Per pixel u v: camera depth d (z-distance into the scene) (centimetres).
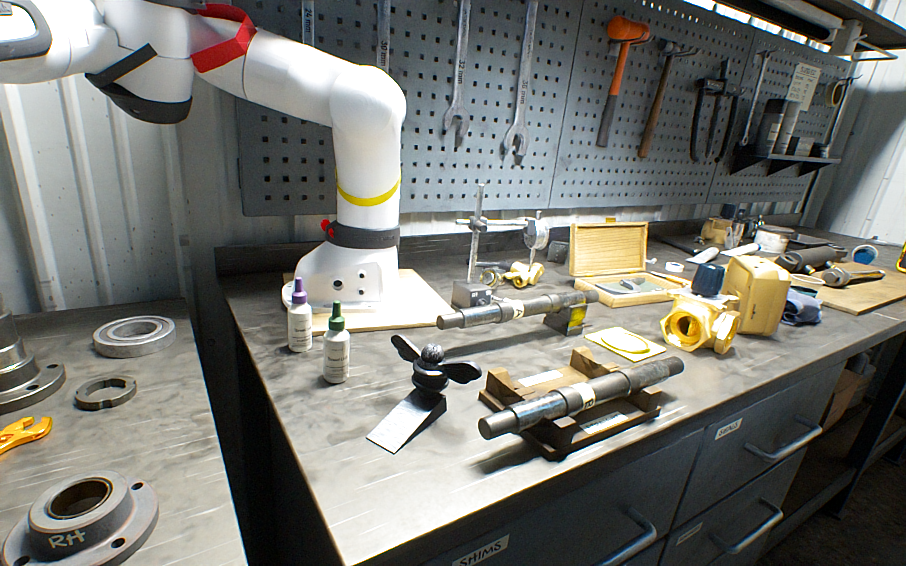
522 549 52.5
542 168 132.1
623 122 138.5
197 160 89.4
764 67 159.8
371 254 79.3
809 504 143.4
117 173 83.6
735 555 103.9
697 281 78.7
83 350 69.9
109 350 68.1
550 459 49.3
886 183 211.5
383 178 75.3
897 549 156.7
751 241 177.0
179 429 55.0
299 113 75.0
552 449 49.3
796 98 185.1
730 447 77.2
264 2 81.1
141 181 85.9
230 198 94.8
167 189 88.4
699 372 71.4
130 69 62.9
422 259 116.7
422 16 102.4
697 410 61.1
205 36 67.5
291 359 64.7
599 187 142.9
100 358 68.2
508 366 68.1
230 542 41.4
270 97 72.2
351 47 91.2
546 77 123.2
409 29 95.9
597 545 62.8
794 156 175.3
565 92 123.0
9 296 81.6
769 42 162.9
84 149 79.9
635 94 137.0
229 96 88.5
